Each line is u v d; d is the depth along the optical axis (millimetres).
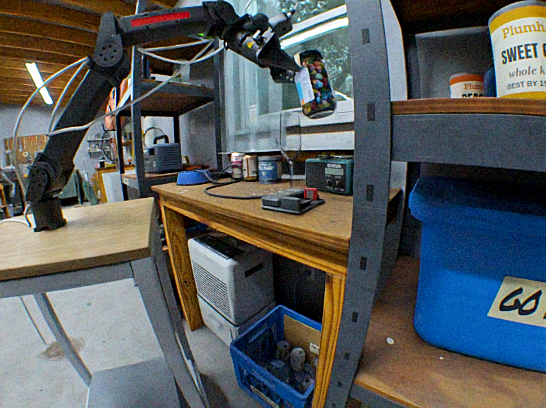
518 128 99
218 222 538
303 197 484
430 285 247
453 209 190
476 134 122
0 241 212
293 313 809
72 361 442
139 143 791
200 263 855
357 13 159
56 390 469
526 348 148
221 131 1179
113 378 458
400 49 513
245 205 460
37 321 794
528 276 149
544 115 84
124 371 495
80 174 4539
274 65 362
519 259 156
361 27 160
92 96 292
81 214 397
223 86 1105
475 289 197
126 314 1053
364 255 203
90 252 219
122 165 1203
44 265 177
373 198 188
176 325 641
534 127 90
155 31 322
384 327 322
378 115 171
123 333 901
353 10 160
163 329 272
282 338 892
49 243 232
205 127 1292
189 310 974
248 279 778
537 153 92
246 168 826
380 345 285
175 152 991
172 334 281
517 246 156
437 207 205
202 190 673
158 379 495
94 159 4793
